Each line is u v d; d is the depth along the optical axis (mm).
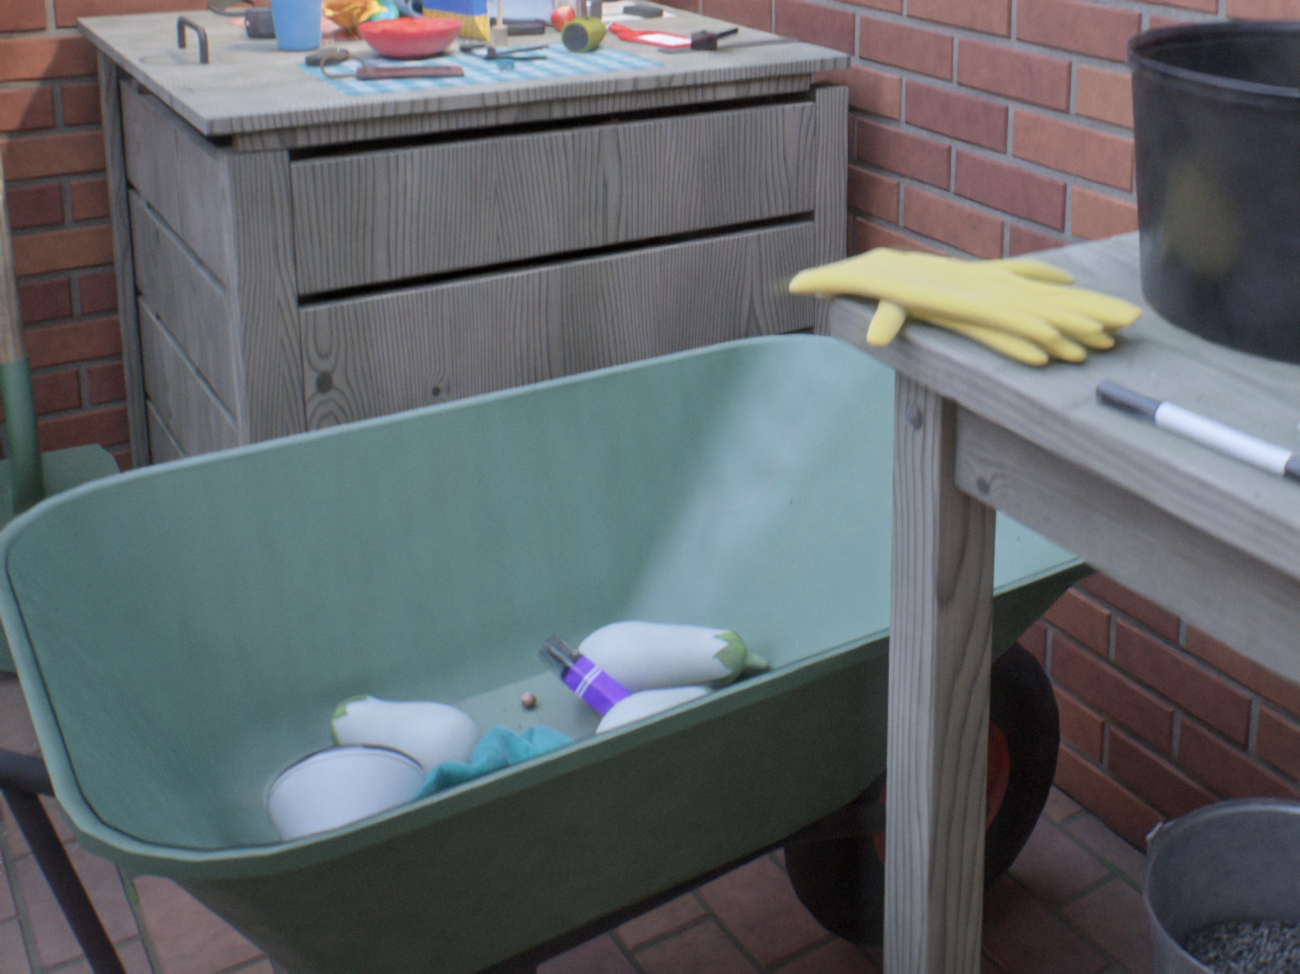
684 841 1154
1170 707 1707
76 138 2162
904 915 1053
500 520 1525
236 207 1564
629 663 1416
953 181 1928
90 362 2225
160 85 1688
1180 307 938
